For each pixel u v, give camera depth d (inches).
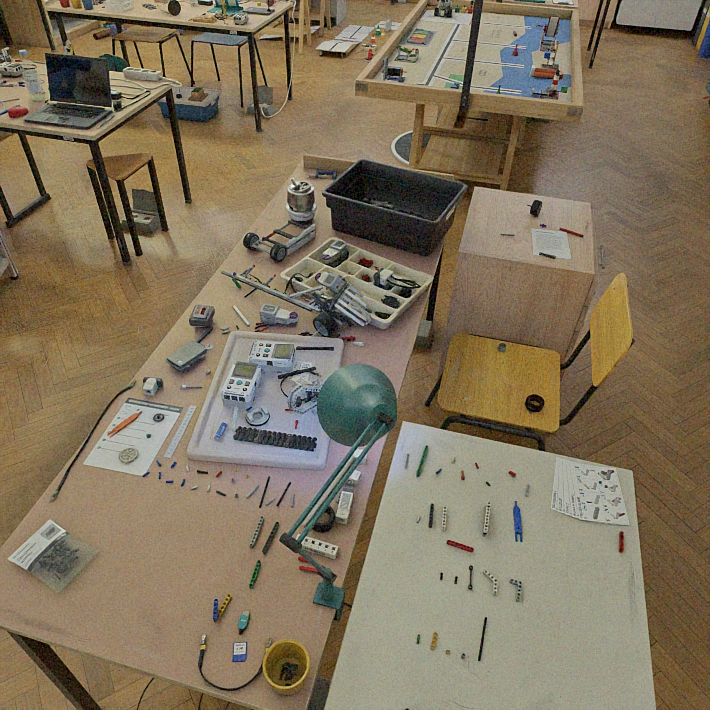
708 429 94.52
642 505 83.70
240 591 44.15
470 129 159.31
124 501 49.58
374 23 270.72
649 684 40.13
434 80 132.22
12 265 117.17
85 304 113.88
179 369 60.30
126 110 112.68
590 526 48.98
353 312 64.74
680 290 122.42
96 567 45.24
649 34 269.10
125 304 114.21
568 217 86.85
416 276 73.12
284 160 162.80
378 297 70.82
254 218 139.39
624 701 39.31
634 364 105.38
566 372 103.40
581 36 263.64
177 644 41.24
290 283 69.54
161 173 155.14
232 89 202.65
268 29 231.60
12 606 42.88
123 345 105.56
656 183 158.37
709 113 197.67
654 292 121.66
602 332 68.65
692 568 76.82
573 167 164.30
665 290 122.28
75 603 43.16
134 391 58.88
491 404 73.27
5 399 95.33
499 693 39.47
